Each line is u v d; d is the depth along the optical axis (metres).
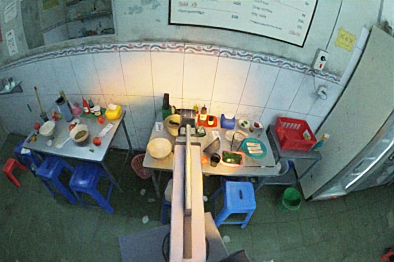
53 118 1.222
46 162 1.197
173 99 1.400
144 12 0.883
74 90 1.318
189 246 0.361
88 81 1.256
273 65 1.117
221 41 1.025
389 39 0.504
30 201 1.259
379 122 0.759
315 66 1.032
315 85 1.197
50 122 1.187
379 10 0.511
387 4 0.392
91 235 1.216
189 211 0.400
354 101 1.025
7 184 1.276
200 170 0.523
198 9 0.864
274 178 1.673
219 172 1.089
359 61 0.943
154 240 0.489
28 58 0.999
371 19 0.626
